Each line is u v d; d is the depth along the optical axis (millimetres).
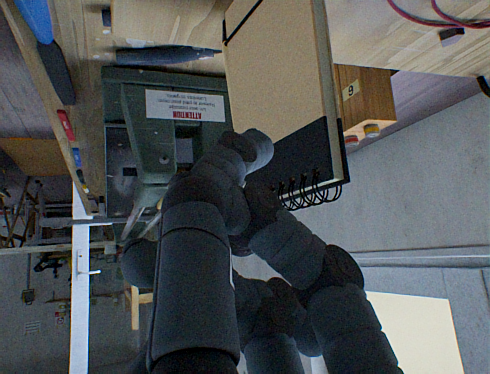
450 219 739
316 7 194
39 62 501
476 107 687
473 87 612
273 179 217
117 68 507
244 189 122
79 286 2634
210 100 544
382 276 1018
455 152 727
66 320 6039
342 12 293
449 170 740
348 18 301
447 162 744
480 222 682
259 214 117
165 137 510
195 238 93
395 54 365
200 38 310
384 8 293
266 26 227
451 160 735
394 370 105
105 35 453
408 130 836
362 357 105
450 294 822
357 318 111
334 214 1105
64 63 488
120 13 273
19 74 2025
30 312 5902
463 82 589
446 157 745
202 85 544
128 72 511
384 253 895
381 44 345
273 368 131
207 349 77
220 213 109
